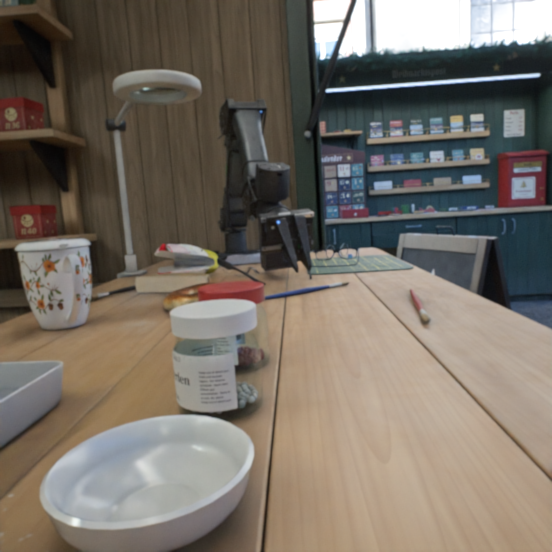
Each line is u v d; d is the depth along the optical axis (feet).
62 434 0.990
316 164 4.758
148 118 4.923
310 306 2.125
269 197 2.912
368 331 1.640
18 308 5.278
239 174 3.895
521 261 14.712
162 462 0.778
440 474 0.755
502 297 5.474
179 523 0.549
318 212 4.829
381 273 2.999
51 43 4.719
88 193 5.061
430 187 15.894
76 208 4.973
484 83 15.584
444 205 16.203
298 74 4.635
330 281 2.812
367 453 0.833
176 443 0.802
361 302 2.141
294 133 4.720
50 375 1.079
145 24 4.786
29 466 0.866
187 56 4.822
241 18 4.751
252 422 0.984
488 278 5.623
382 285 2.551
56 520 0.558
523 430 0.877
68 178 4.914
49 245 1.856
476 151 15.855
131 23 4.788
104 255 5.157
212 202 5.034
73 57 4.858
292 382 1.200
